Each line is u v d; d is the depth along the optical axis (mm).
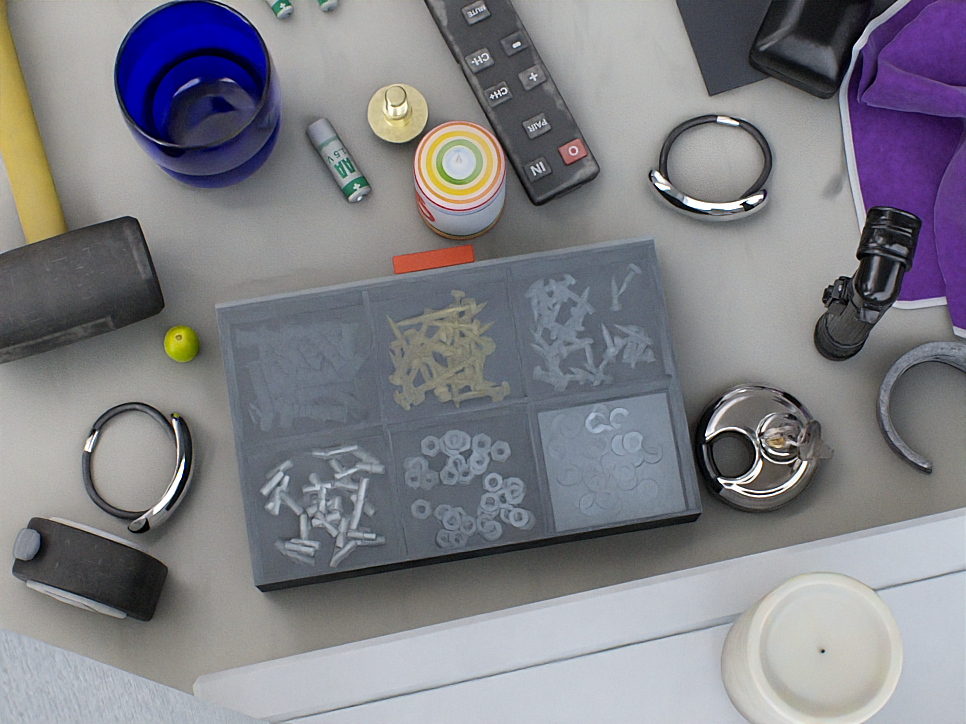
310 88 1280
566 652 1093
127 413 1245
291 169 1271
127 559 1169
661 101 1279
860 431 1243
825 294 1167
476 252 1262
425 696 1088
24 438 1242
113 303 1208
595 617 1095
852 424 1244
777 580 1099
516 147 1253
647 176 1258
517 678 1090
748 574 1099
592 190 1269
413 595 1226
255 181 1270
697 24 1284
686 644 1093
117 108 1278
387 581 1227
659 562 1230
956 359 1236
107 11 1289
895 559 1101
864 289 1110
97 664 599
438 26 1278
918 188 1265
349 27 1287
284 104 1278
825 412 1245
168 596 1226
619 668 1091
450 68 1283
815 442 1212
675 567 1229
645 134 1275
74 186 1269
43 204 1232
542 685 1089
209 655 1220
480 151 1197
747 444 1227
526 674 1090
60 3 1290
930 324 1255
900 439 1226
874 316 1122
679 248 1263
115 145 1274
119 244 1206
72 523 1172
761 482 1219
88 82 1281
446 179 1194
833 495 1237
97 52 1284
